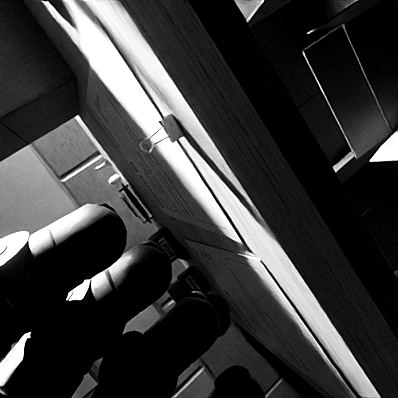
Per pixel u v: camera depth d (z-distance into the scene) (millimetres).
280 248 231
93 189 781
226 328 605
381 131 816
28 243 105
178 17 203
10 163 724
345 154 1032
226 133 213
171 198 424
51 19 354
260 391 125
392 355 257
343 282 242
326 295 237
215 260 443
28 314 103
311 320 275
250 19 604
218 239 363
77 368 117
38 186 742
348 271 244
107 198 792
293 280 250
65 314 119
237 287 437
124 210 805
